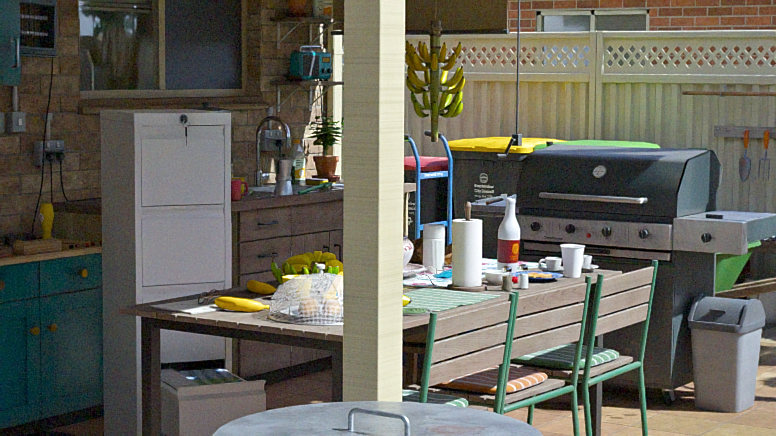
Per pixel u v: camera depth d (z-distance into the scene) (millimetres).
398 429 2797
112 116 6136
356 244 3185
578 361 5355
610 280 5439
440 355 4566
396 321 3224
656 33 10095
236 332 4825
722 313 6937
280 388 7404
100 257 6625
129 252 5987
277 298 5234
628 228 6966
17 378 6290
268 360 7371
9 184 6785
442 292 5381
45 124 6854
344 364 3225
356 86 3155
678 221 6863
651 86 10185
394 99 3168
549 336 5161
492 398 5060
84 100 7125
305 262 5577
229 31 8088
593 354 5668
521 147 9756
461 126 10998
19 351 6290
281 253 7404
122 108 7288
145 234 5921
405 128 11246
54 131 6987
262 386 5712
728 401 6934
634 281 5624
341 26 8519
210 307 4986
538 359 5599
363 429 2794
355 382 3213
